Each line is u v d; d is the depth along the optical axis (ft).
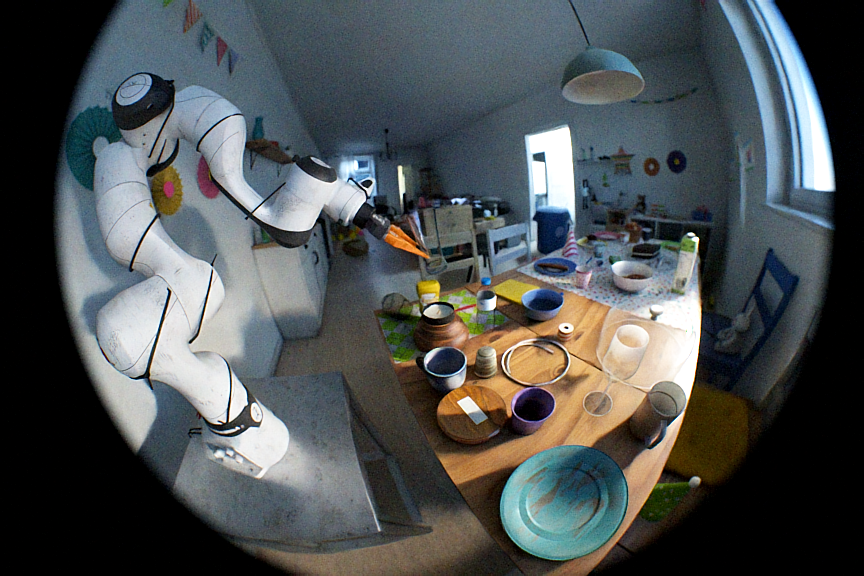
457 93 10.646
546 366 1.234
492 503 0.297
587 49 1.841
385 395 3.005
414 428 2.259
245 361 2.078
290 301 4.327
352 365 3.784
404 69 7.526
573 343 1.396
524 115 11.566
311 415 0.819
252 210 0.899
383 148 23.942
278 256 4.176
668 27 2.124
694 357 0.554
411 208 27.786
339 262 11.419
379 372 3.657
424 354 1.272
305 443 0.572
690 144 3.694
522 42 5.616
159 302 0.231
